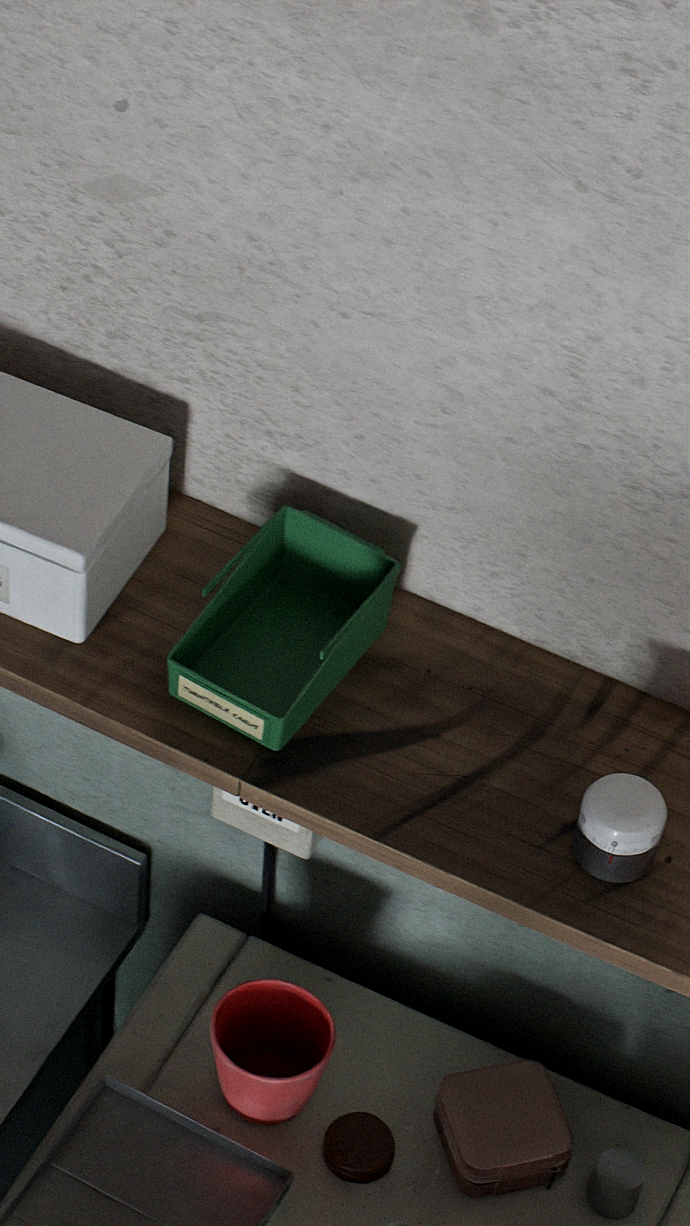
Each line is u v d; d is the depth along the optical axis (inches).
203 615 75.68
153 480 77.84
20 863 96.23
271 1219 82.56
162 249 76.31
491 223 71.11
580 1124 87.80
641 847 72.50
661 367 71.81
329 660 75.20
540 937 88.42
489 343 73.64
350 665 77.45
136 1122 84.29
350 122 70.91
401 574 80.46
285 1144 84.89
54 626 76.13
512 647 79.76
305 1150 84.87
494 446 75.86
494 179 70.20
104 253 77.31
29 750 93.47
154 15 71.30
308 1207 83.20
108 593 77.11
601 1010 89.58
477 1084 85.95
